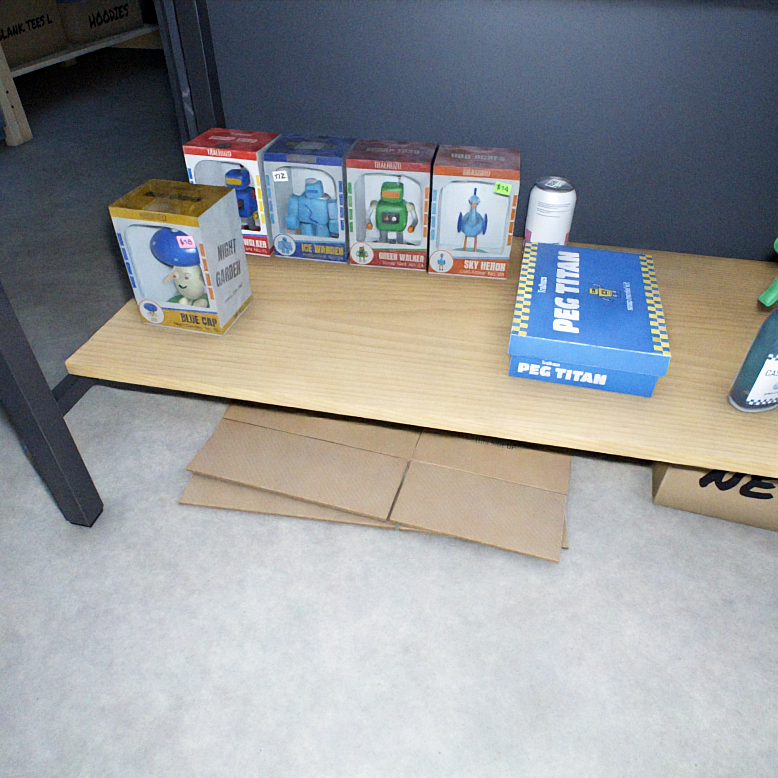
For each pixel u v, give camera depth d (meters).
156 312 0.763
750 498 0.754
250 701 0.608
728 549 0.754
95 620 0.675
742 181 0.892
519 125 0.909
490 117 0.911
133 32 2.545
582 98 0.868
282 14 0.880
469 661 0.642
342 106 0.946
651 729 0.588
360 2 0.850
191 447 0.890
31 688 0.615
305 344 0.746
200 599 0.697
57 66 2.946
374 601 0.697
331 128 0.971
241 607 0.690
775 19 0.762
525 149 0.929
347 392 0.675
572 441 0.626
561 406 0.658
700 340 0.758
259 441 0.876
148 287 0.765
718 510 0.781
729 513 0.779
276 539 0.763
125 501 0.809
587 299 0.715
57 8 2.184
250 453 0.857
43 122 2.191
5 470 0.851
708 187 0.907
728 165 0.882
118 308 1.190
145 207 0.679
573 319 0.681
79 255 1.366
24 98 2.463
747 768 0.561
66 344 1.093
